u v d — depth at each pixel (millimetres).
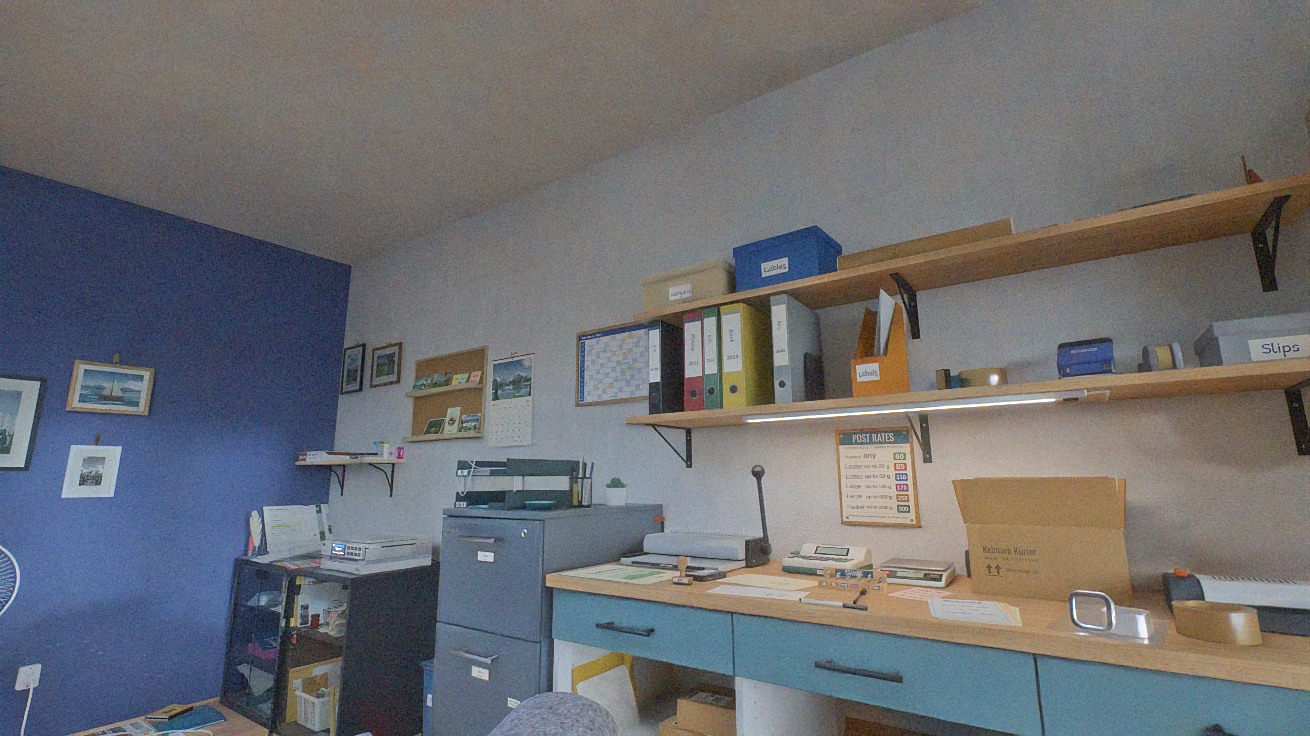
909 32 1923
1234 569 1307
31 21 1849
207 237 3302
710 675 1968
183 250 3204
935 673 1079
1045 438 1548
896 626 1115
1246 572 1296
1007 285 1654
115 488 2866
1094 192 1567
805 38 1946
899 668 1114
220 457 3230
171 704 2934
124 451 2909
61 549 2692
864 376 1575
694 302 1951
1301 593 1002
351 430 3631
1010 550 1312
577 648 1692
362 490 3453
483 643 1760
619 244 2549
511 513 1772
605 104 2280
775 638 1262
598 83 2159
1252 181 1292
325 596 2914
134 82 2134
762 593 1348
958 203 1763
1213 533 1336
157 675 2911
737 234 2204
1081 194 1584
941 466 1682
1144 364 1316
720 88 2192
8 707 2508
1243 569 1299
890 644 1130
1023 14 1738
